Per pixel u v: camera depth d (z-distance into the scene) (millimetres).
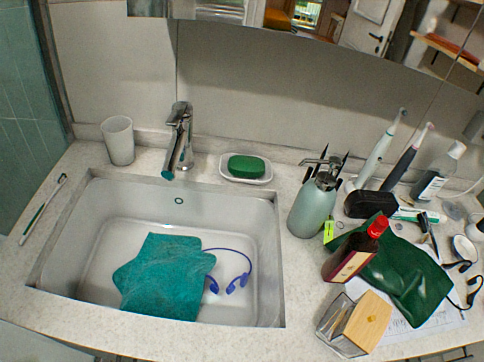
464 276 459
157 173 563
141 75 501
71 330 303
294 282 423
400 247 477
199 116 574
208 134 610
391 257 454
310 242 488
